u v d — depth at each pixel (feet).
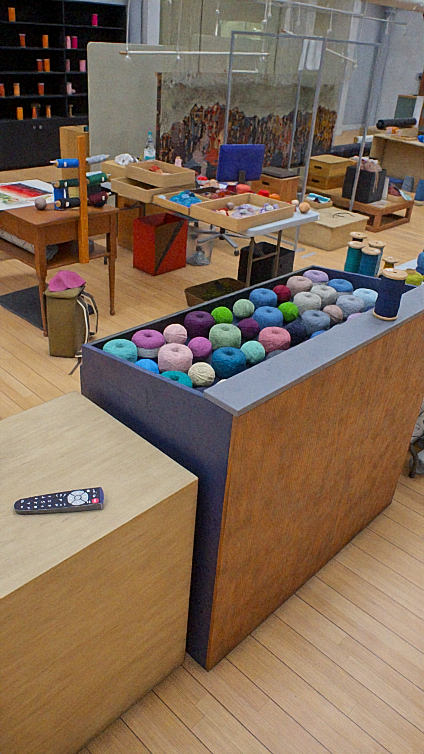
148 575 5.028
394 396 6.911
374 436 6.969
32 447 5.169
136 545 4.705
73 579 4.285
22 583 3.917
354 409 6.169
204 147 19.340
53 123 26.127
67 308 11.279
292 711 5.907
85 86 27.808
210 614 5.777
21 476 4.834
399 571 7.603
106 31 27.397
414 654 6.557
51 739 4.978
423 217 23.533
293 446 5.453
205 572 5.582
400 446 7.896
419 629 6.850
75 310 11.405
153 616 5.390
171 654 5.999
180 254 16.340
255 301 7.210
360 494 7.482
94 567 4.413
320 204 20.066
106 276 15.699
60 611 4.328
